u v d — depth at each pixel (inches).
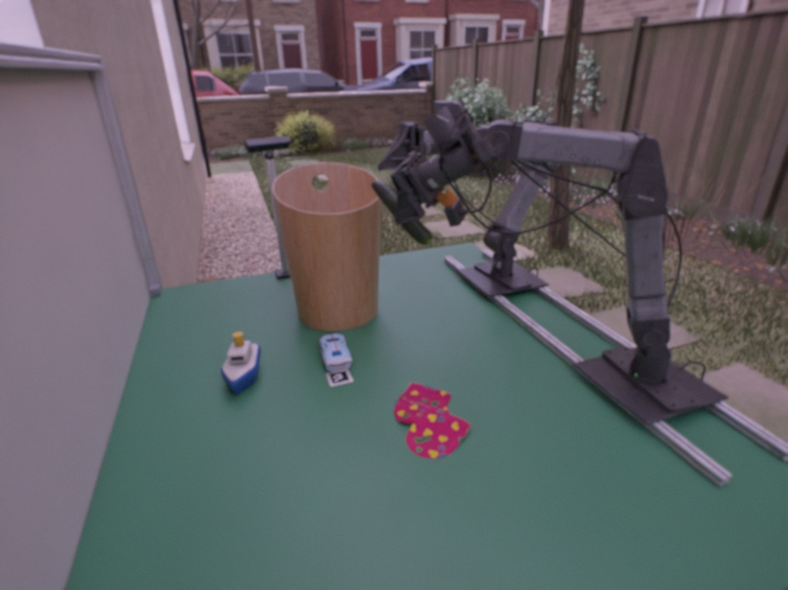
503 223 50.71
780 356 94.81
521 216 50.91
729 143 172.16
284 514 26.80
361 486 28.50
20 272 24.16
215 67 727.27
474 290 53.39
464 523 26.04
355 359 41.07
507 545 24.79
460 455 30.63
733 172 172.58
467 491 28.01
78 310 31.15
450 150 32.05
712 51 172.79
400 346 42.86
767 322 107.24
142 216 50.79
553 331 44.77
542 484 28.37
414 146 42.33
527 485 28.33
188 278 118.50
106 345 35.53
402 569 23.71
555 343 41.34
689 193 190.66
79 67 36.76
